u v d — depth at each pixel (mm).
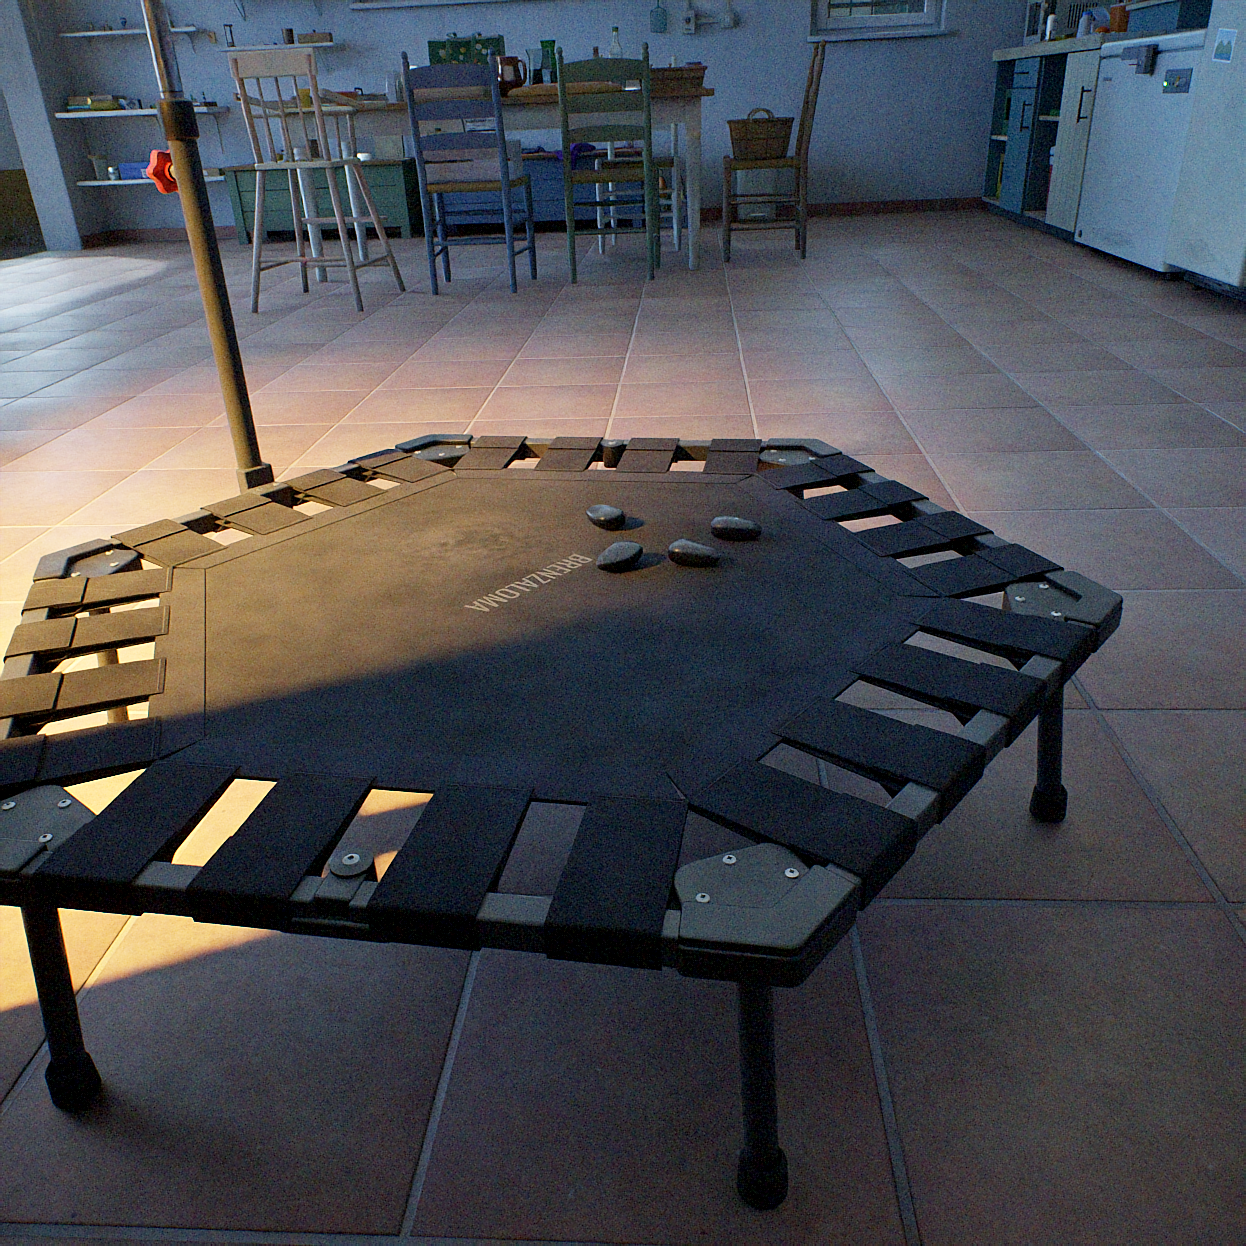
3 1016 947
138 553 1256
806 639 987
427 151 4375
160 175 1286
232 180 6558
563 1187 774
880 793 1191
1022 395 2689
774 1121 733
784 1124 813
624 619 1042
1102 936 978
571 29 6447
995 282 4255
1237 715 1305
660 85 4587
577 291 4497
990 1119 810
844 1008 914
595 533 1254
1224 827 1113
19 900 724
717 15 6363
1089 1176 765
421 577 1157
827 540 1201
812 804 750
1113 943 969
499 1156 799
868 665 932
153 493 2269
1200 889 1030
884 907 1024
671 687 917
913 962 958
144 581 1169
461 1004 937
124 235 7174
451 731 867
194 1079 875
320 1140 818
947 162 6643
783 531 1235
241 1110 846
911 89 6473
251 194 6595
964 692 875
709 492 1368
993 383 2811
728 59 6464
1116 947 965
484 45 4903
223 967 989
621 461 1489
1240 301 3671
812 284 4408
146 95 6774
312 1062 886
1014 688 875
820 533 1221
